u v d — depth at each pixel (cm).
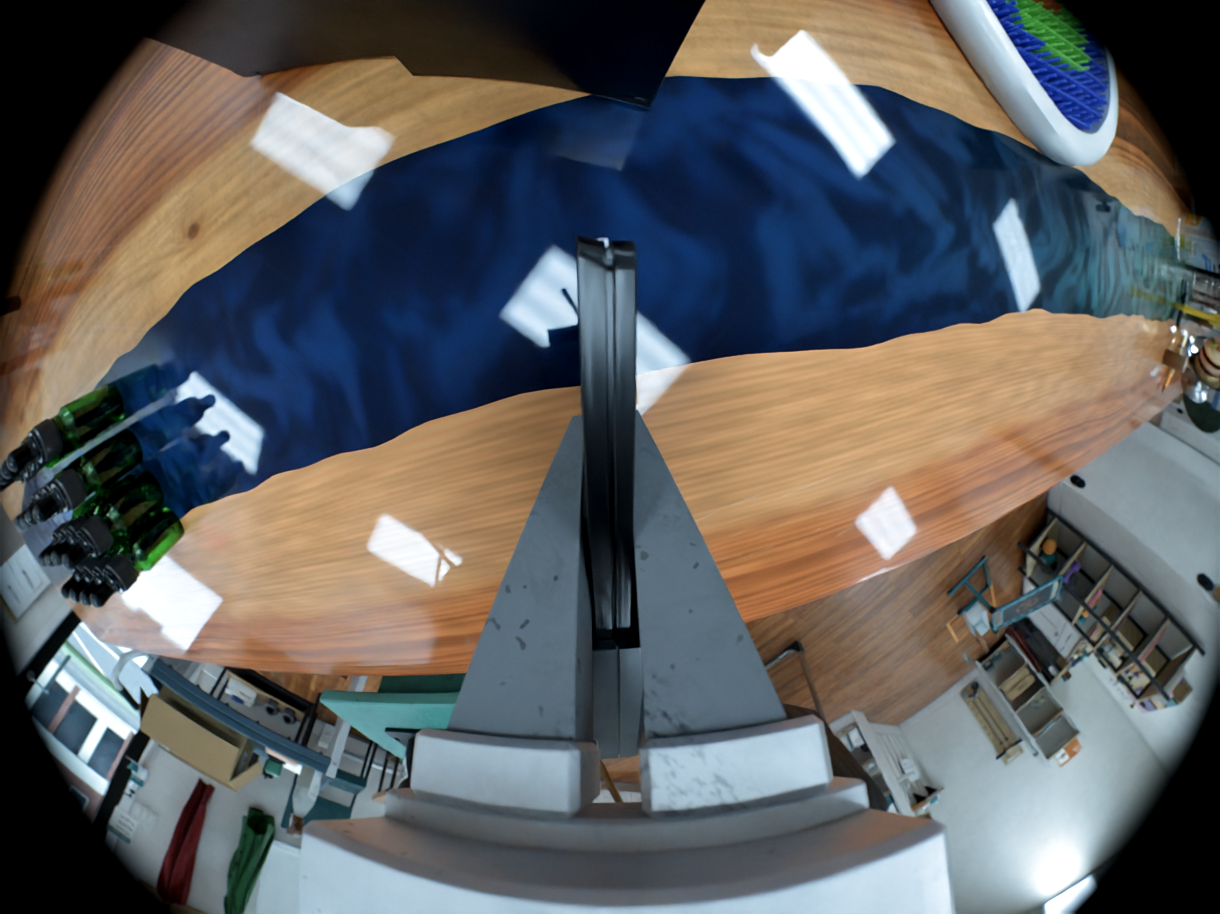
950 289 12.9
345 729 74.2
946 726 280.1
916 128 9.2
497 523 16.4
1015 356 14.9
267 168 7.8
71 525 6.9
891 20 6.5
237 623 19.0
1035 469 20.2
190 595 17.3
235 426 12.4
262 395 12.0
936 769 255.8
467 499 15.6
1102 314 13.6
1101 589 113.0
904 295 13.0
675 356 13.6
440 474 14.9
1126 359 16.0
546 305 12.3
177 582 16.6
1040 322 13.9
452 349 12.6
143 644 21.3
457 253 11.0
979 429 17.1
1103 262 11.5
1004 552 166.2
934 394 15.6
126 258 6.9
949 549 148.1
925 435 16.8
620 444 5.9
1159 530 63.8
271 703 143.2
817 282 12.6
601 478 6.2
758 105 9.2
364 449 13.9
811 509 18.1
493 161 9.6
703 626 5.7
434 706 21.2
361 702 21.2
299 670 22.0
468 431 14.2
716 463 16.1
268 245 9.3
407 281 11.2
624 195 10.7
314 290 10.6
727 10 7.1
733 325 13.3
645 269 12.0
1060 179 9.1
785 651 161.7
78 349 7.5
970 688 281.7
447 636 20.1
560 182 10.3
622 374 5.4
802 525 18.6
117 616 18.7
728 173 10.5
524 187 10.2
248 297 10.0
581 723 5.2
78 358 7.7
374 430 13.6
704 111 9.3
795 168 10.4
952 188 10.4
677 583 6.3
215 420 12.0
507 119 8.9
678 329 13.2
